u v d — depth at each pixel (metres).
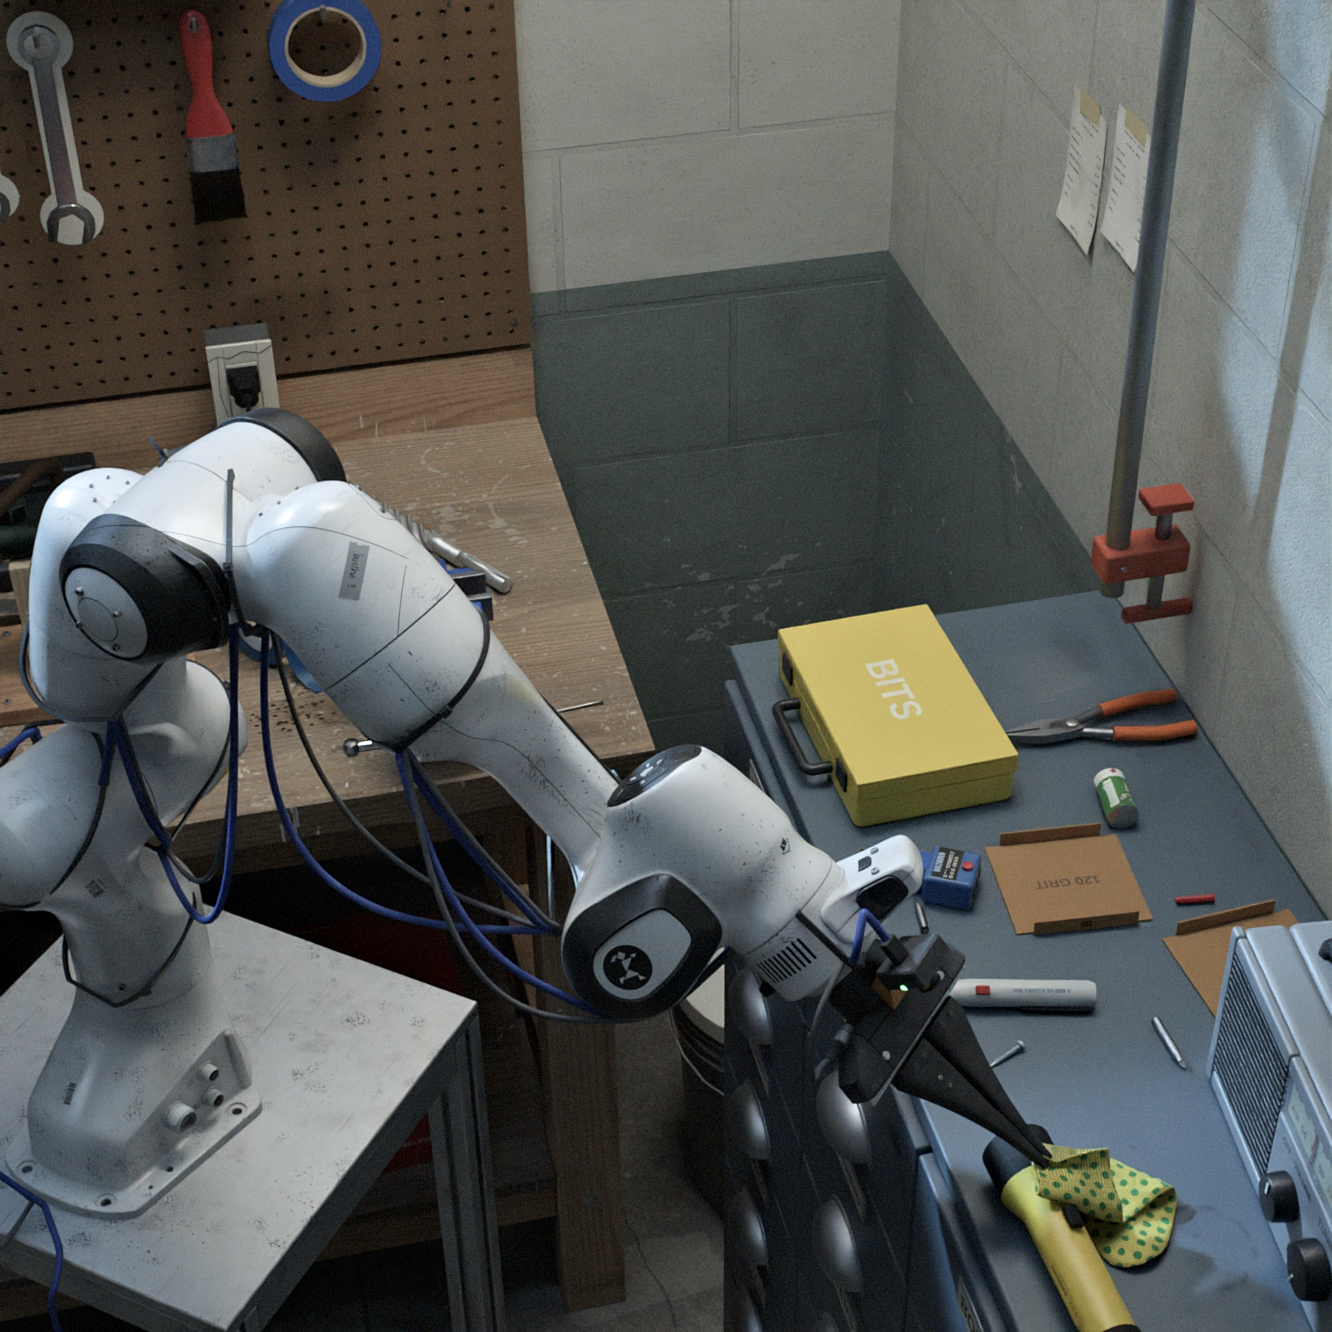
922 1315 1.742
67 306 2.514
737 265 2.700
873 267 2.743
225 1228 1.878
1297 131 1.692
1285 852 1.898
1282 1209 1.530
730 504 2.900
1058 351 2.236
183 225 2.489
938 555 2.720
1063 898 1.856
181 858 2.285
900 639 2.050
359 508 1.480
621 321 2.709
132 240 2.486
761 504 2.911
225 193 2.429
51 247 2.470
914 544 2.810
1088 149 2.083
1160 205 1.752
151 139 2.424
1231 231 1.824
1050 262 2.221
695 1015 2.714
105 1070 1.886
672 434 2.818
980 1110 1.558
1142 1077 1.708
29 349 2.534
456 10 2.416
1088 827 1.909
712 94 2.564
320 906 3.029
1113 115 2.019
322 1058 2.023
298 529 1.462
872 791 1.905
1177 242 1.928
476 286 2.612
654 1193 2.964
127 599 1.469
